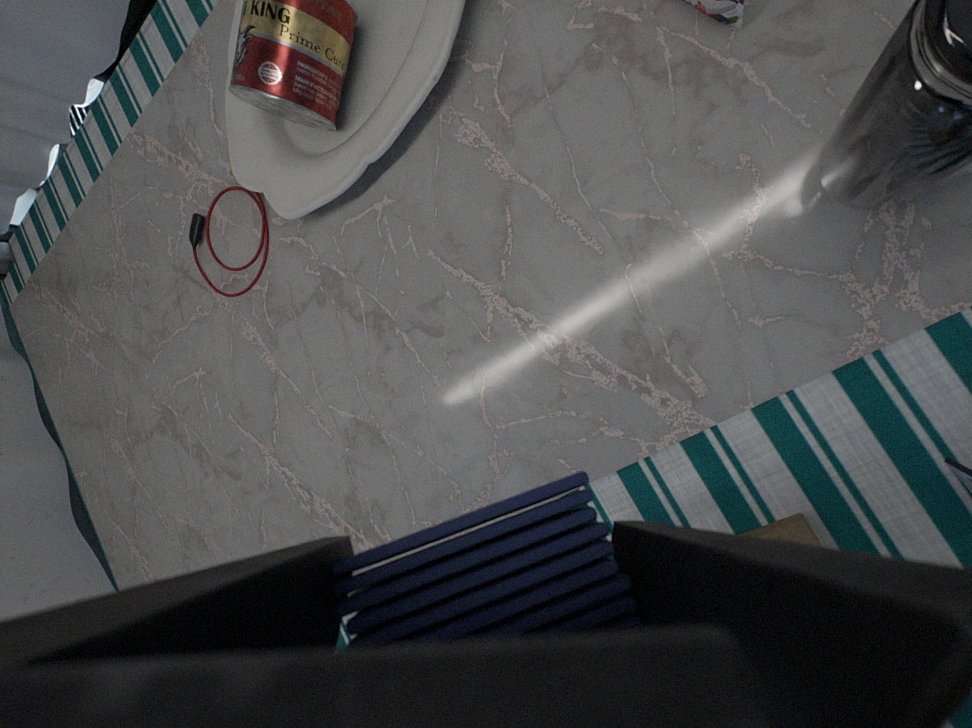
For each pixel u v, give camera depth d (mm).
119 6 611
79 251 705
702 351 364
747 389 353
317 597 101
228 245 572
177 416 638
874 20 306
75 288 717
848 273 322
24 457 736
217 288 586
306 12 398
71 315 727
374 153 436
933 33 161
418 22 435
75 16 585
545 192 405
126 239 655
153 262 634
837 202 322
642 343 382
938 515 314
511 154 415
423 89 410
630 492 397
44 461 752
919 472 317
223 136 561
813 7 319
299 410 544
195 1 566
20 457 732
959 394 305
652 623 103
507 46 409
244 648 69
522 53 404
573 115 390
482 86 421
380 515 507
